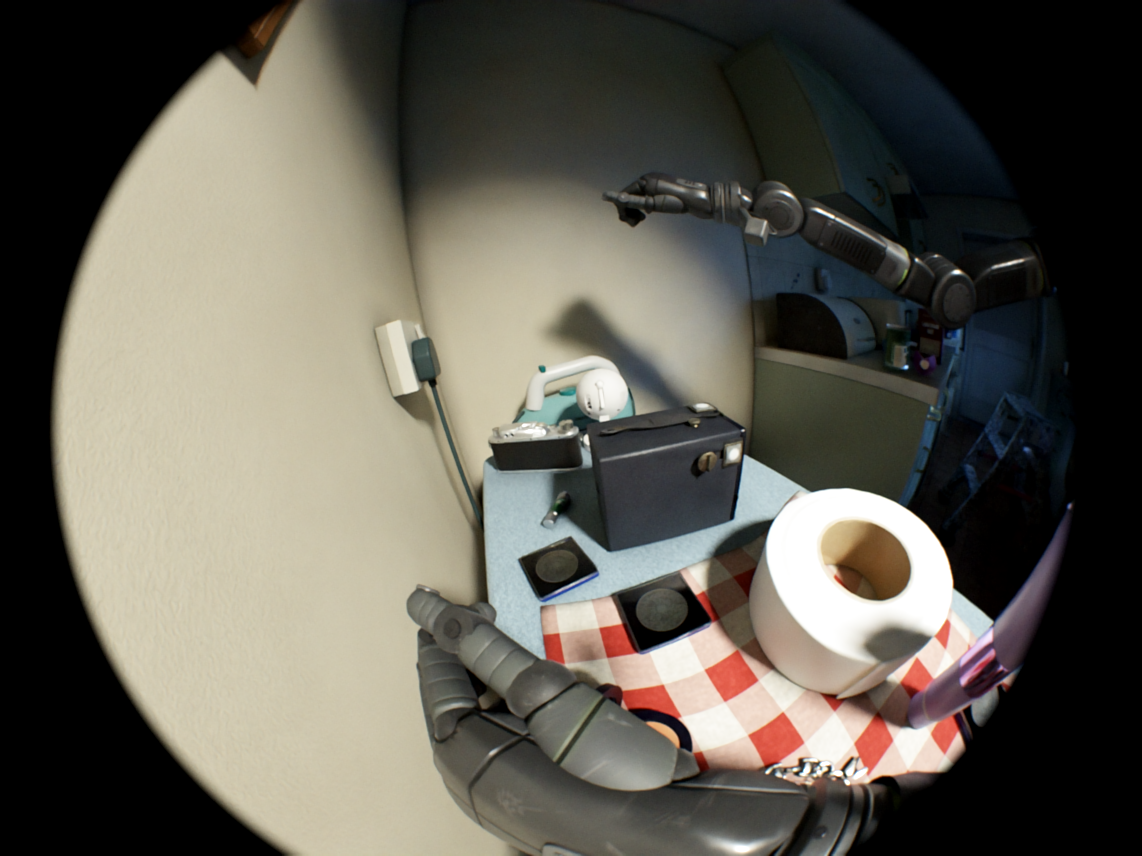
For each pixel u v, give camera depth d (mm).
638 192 291
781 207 212
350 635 110
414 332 340
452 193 471
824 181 420
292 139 73
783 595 112
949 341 656
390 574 190
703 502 230
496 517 325
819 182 439
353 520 167
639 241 615
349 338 216
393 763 66
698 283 690
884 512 125
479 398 645
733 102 477
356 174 205
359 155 201
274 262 102
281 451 109
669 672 131
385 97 231
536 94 402
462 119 394
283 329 119
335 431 173
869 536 126
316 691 61
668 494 223
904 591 68
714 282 701
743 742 71
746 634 138
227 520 60
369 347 261
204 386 56
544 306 616
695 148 541
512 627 185
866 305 590
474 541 527
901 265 153
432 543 310
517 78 366
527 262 572
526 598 211
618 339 686
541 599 204
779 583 120
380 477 232
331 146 132
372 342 271
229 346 72
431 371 320
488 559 263
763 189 217
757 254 697
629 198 291
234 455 73
